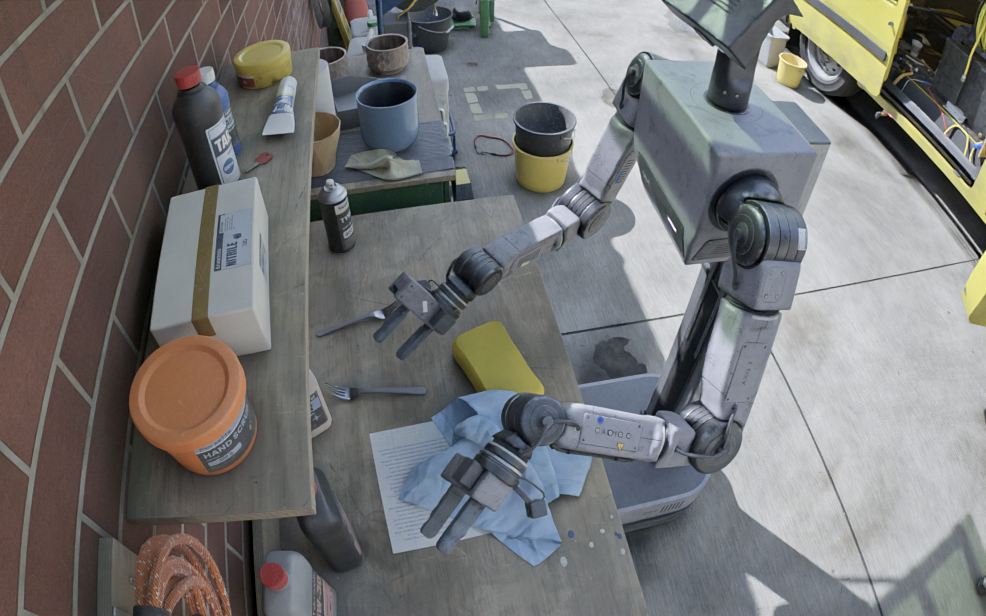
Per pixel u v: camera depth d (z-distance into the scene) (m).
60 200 0.448
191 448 0.465
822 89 3.696
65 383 0.428
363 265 1.374
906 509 1.768
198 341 0.527
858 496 1.831
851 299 2.455
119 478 0.497
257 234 0.661
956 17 2.800
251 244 0.631
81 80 0.483
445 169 1.539
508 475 0.772
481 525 0.977
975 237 2.797
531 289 1.328
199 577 0.470
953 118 2.677
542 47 3.930
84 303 0.485
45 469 0.368
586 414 0.826
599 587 0.908
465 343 1.160
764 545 1.750
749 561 1.718
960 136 2.609
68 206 0.464
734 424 0.877
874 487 1.846
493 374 1.114
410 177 1.518
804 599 1.605
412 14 3.813
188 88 0.655
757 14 0.672
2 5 0.315
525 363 1.134
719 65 0.833
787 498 1.856
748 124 0.852
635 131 1.086
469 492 0.770
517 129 2.687
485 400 1.064
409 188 1.547
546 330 1.256
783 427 2.043
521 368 1.126
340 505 0.914
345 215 1.326
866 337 2.309
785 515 1.814
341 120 1.641
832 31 3.294
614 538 0.965
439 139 1.625
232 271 0.605
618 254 2.617
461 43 3.963
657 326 2.360
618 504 1.616
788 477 1.909
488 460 0.778
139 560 0.401
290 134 0.892
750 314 0.815
